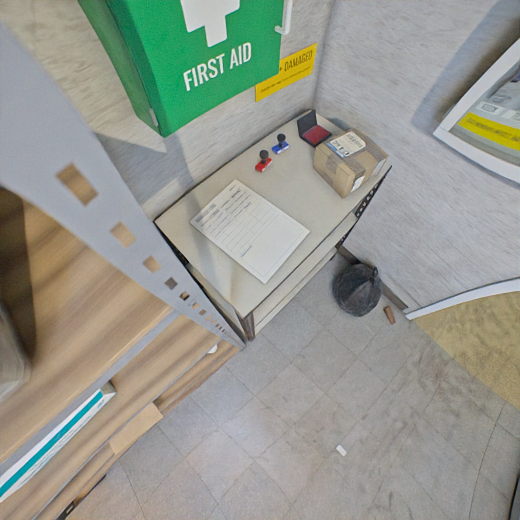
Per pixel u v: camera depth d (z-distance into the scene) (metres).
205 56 0.408
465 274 1.008
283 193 0.856
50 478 0.541
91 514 1.233
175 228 0.811
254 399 1.454
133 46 0.317
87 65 0.390
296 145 0.938
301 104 0.997
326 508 1.220
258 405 1.439
